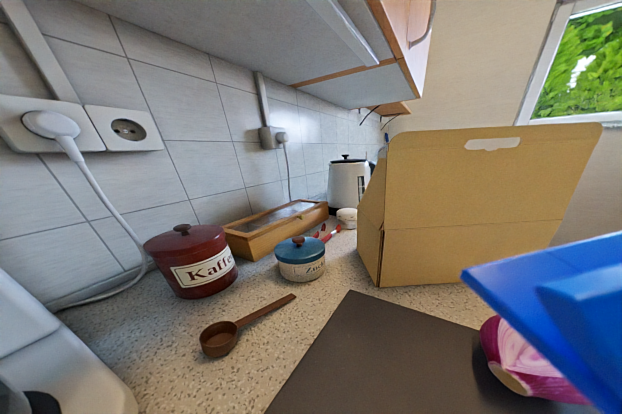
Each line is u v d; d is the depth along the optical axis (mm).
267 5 276
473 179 221
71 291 293
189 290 279
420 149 207
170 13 281
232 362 198
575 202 1433
